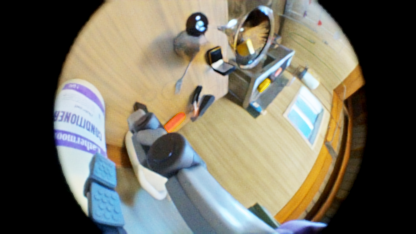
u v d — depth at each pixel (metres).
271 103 1.281
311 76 1.125
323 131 0.951
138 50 0.139
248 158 1.039
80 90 0.062
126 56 0.128
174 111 0.380
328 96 1.170
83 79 0.073
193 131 1.255
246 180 0.937
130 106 0.220
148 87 0.226
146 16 0.093
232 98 1.386
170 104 0.336
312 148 0.899
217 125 1.250
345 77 0.688
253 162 1.011
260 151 1.050
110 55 0.099
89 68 0.074
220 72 0.288
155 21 0.113
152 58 0.177
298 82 1.388
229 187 0.930
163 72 0.227
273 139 1.080
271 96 1.304
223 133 1.199
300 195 0.692
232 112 1.298
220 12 0.167
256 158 1.024
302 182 0.758
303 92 1.383
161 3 0.086
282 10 0.997
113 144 0.240
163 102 0.306
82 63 0.054
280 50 1.020
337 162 0.750
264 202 0.779
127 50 0.121
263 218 0.158
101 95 0.131
